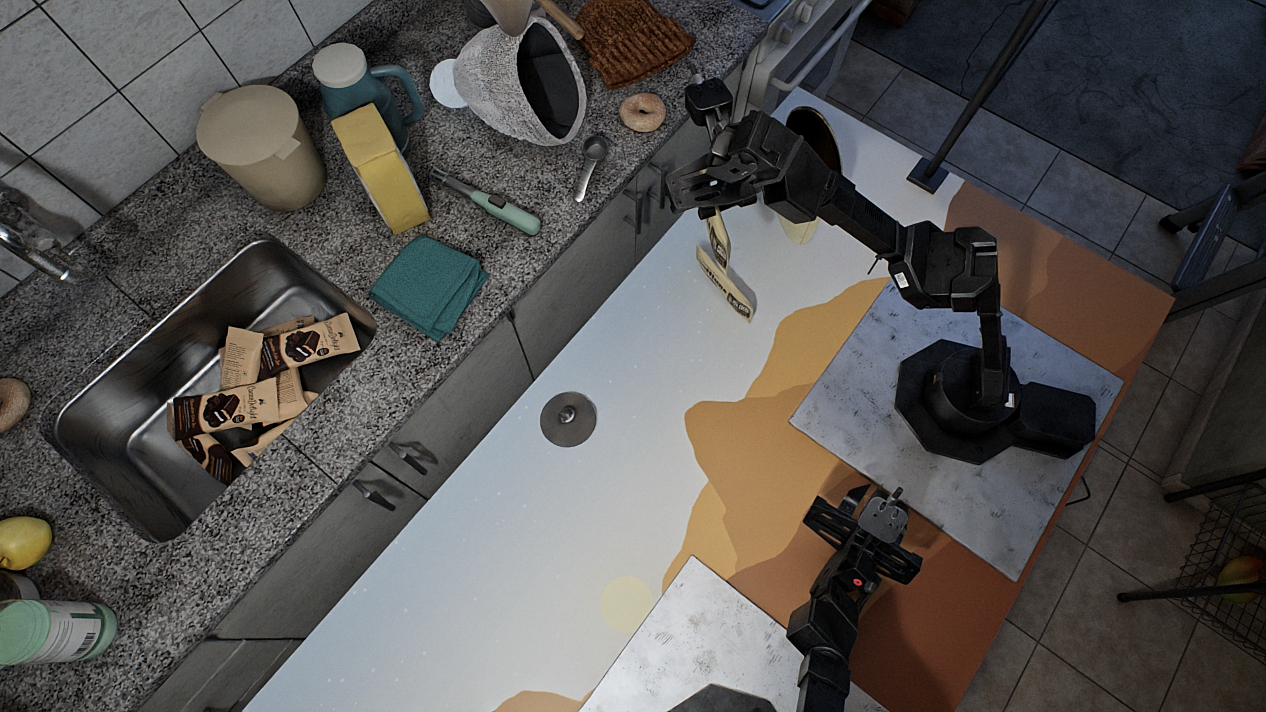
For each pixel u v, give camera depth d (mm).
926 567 1068
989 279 786
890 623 1037
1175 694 1697
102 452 1183
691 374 1197
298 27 1222
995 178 2300
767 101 1649
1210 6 2596
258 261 1276
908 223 1312
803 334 1224
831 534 922
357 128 1056
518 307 1294
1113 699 1694
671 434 1155
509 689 1007
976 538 1075
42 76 948
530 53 1218
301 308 1360
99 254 1150
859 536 868
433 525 1100
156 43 1043
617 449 1146
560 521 1101
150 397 1249
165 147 1150
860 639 1029
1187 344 2062
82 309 1158
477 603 1054
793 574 1066
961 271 809
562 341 1612
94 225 1128
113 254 1170
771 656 1012
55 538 1011
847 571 843
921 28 2565
